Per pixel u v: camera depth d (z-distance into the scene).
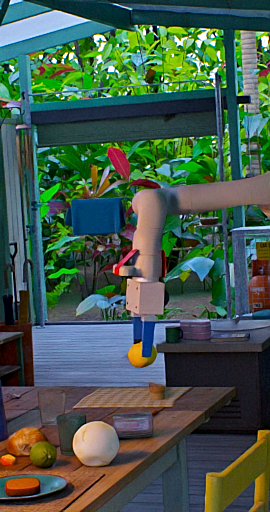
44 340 10.357
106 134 11.099
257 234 10.261
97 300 11.966
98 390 3.710
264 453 2.516
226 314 11.841
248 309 10.742
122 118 11.034
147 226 2.744
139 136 10.998
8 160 11.051
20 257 11.239
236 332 6.553
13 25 10.300
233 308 11.869
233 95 10.640
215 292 12.081
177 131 10.876
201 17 10.687
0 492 2.527
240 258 10.765
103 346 9.780
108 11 10.337
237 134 10.663
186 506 3.235
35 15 9.566
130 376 8.248
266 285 10.365
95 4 10.031
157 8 10.390
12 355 7.645
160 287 2.743
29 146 8.072
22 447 2.880
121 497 2.765
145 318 2.741
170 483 3.213
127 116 10.973
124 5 10.533
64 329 11.029
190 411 3.303
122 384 7.956
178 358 6.296
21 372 7.429
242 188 2.790
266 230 10.255
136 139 10.996
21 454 2.882
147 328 2.752
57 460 2.822
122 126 11.041
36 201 11.164
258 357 6.159
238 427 6.227
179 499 3.209
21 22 10.261
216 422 6.263
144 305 2.736
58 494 2.503
